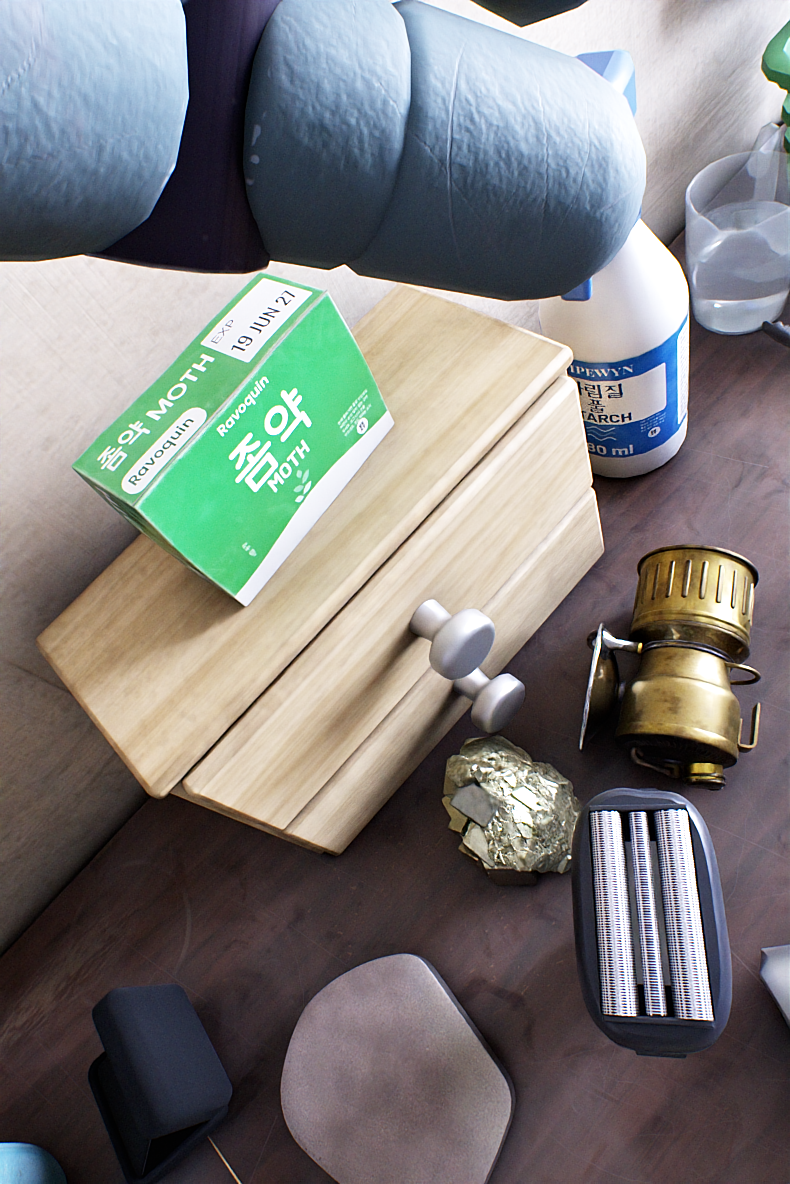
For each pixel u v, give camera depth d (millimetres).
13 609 318
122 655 290
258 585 281
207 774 260
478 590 325
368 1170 293
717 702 310
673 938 174
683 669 320
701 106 472
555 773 344
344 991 329
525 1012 318
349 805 347
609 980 173
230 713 263
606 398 371
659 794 192
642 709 318
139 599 301
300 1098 314
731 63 470
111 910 404
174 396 245
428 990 318
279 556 283
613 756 358
